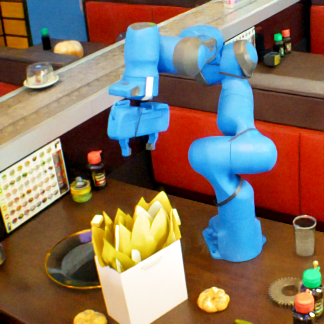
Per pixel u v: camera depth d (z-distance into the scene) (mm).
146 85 1446
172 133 2537
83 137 2283
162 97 2536
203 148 1714
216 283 1734
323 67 3428
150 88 1454
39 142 2045
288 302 1623
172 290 1618
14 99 2309
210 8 3532
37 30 5132
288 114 2284
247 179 2447
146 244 1524
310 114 2241
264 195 2438
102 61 2697
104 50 2840
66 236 1968
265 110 2324
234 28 3196
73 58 2700
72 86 2402
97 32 4576
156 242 1561
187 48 1485
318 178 2288
